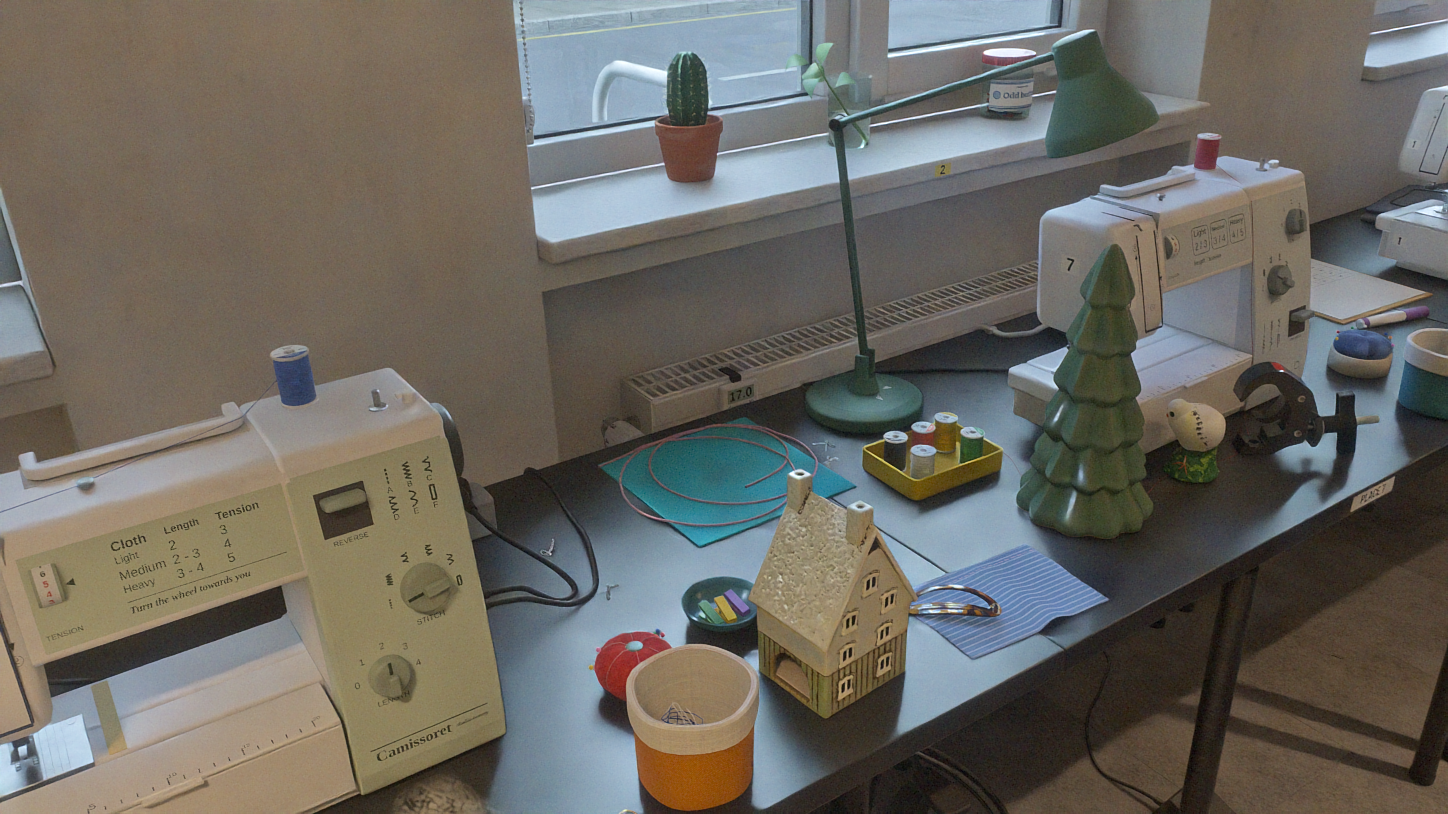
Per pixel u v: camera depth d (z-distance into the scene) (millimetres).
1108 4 2012
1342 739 1984
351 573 842
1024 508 1263
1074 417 1194
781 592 974
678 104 1485
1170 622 2292
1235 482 1312
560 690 1014
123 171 1060
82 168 1041
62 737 845
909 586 978
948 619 1091
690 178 1515
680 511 1279
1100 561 1175
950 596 1125
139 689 894
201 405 1173
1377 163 2318
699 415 1584
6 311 1141
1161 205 1316
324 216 1177
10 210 1021
